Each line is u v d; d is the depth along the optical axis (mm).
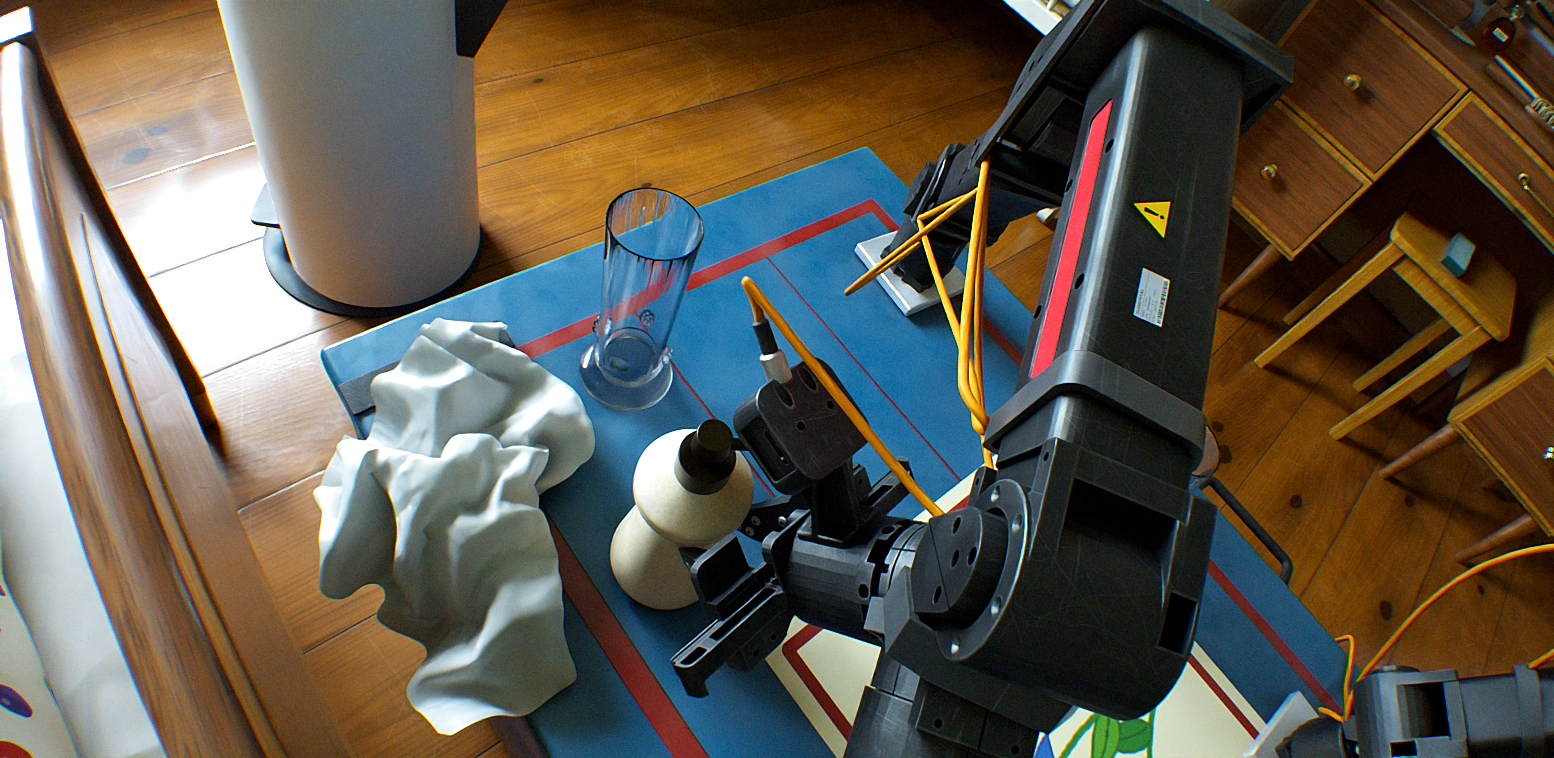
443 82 936
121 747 418
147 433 449
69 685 425
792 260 714
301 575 941
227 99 1327
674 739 462
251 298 1129
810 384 342
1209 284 263
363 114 886
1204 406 1600
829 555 341
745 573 370
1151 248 263
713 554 361
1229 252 1965
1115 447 238
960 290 742
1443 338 1769
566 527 516
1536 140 1149
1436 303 1402
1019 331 751
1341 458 1642
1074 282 268
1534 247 1516
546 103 1548
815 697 499
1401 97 1309
